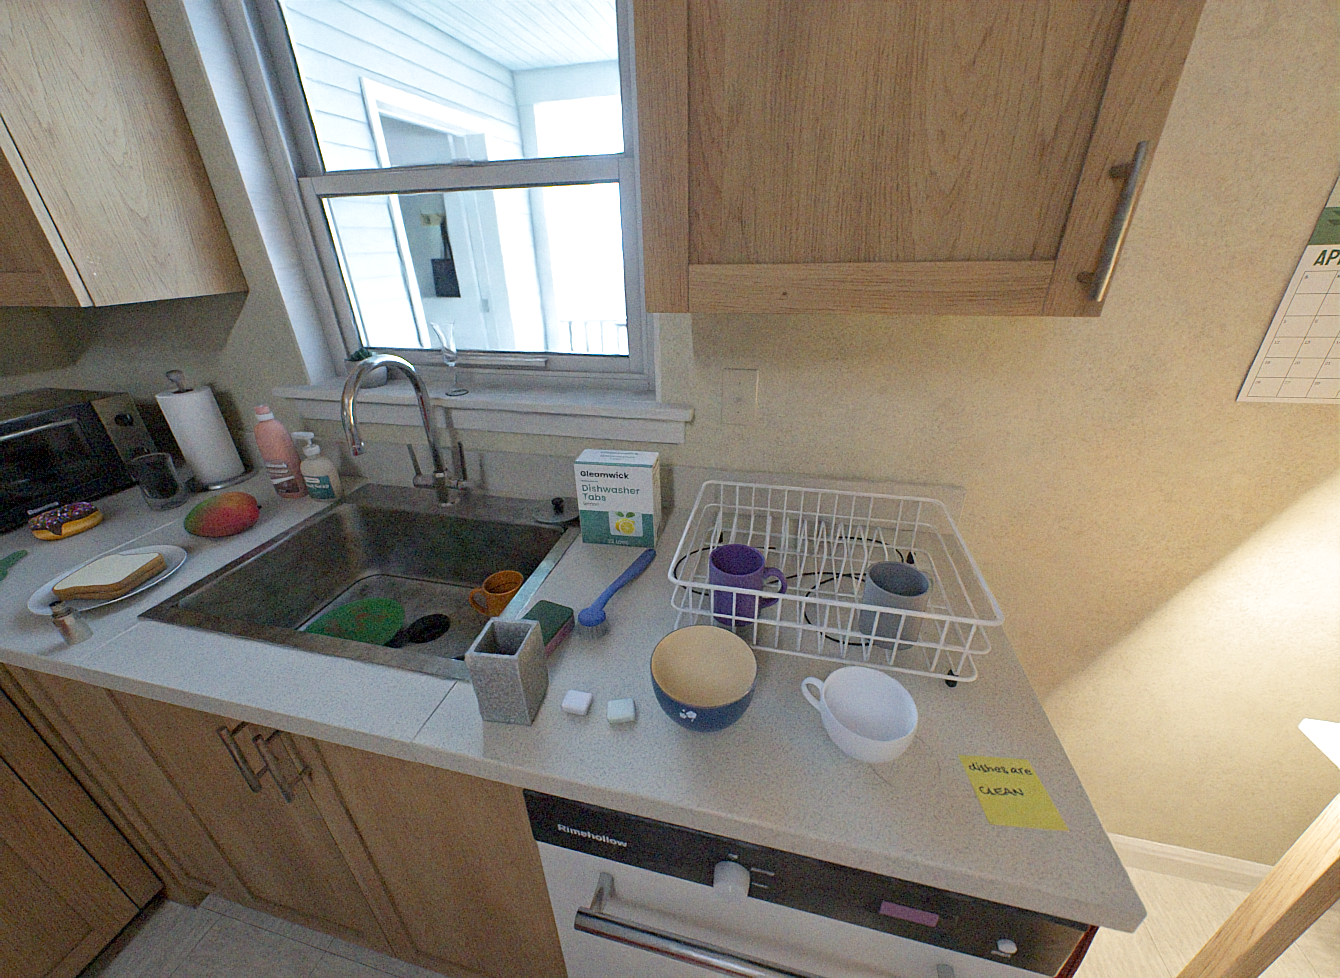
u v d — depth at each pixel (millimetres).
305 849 929
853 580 830
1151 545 927
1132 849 1231
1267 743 1041
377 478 1285
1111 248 482
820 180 556
